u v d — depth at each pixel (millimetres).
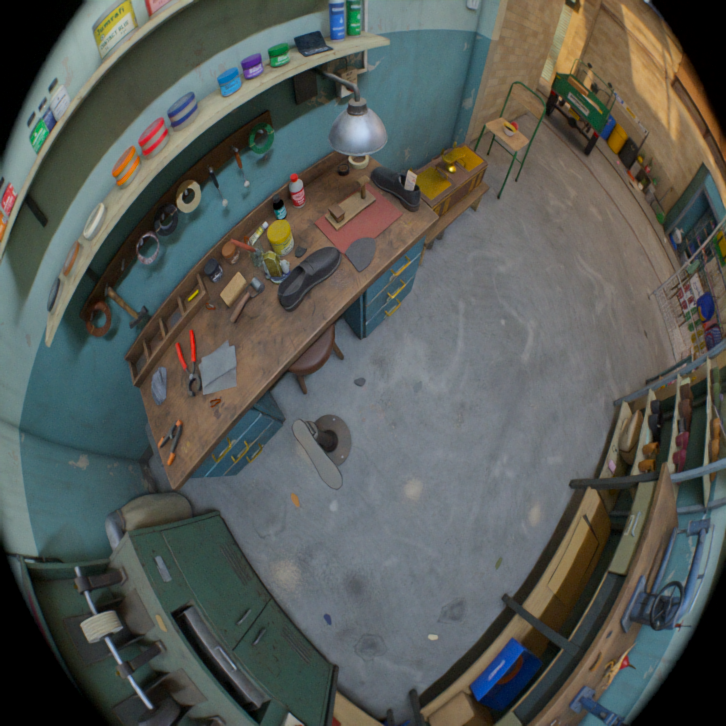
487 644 997
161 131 388
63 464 475
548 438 1381
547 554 1155
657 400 895
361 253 973
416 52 888
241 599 837
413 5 643
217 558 899
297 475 1325
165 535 676
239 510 1248
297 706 526
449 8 716
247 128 676
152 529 623
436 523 1260
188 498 1237
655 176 2257
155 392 774
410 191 977
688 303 1089
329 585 1151
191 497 1241
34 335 266
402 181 1061
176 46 297
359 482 1324
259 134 729
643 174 2607
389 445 1382
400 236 1012
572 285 1728
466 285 1672
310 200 1067
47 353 352
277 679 596
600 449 1336
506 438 1389
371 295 1122
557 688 318
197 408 802
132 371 786
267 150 757
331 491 1307
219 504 1248
